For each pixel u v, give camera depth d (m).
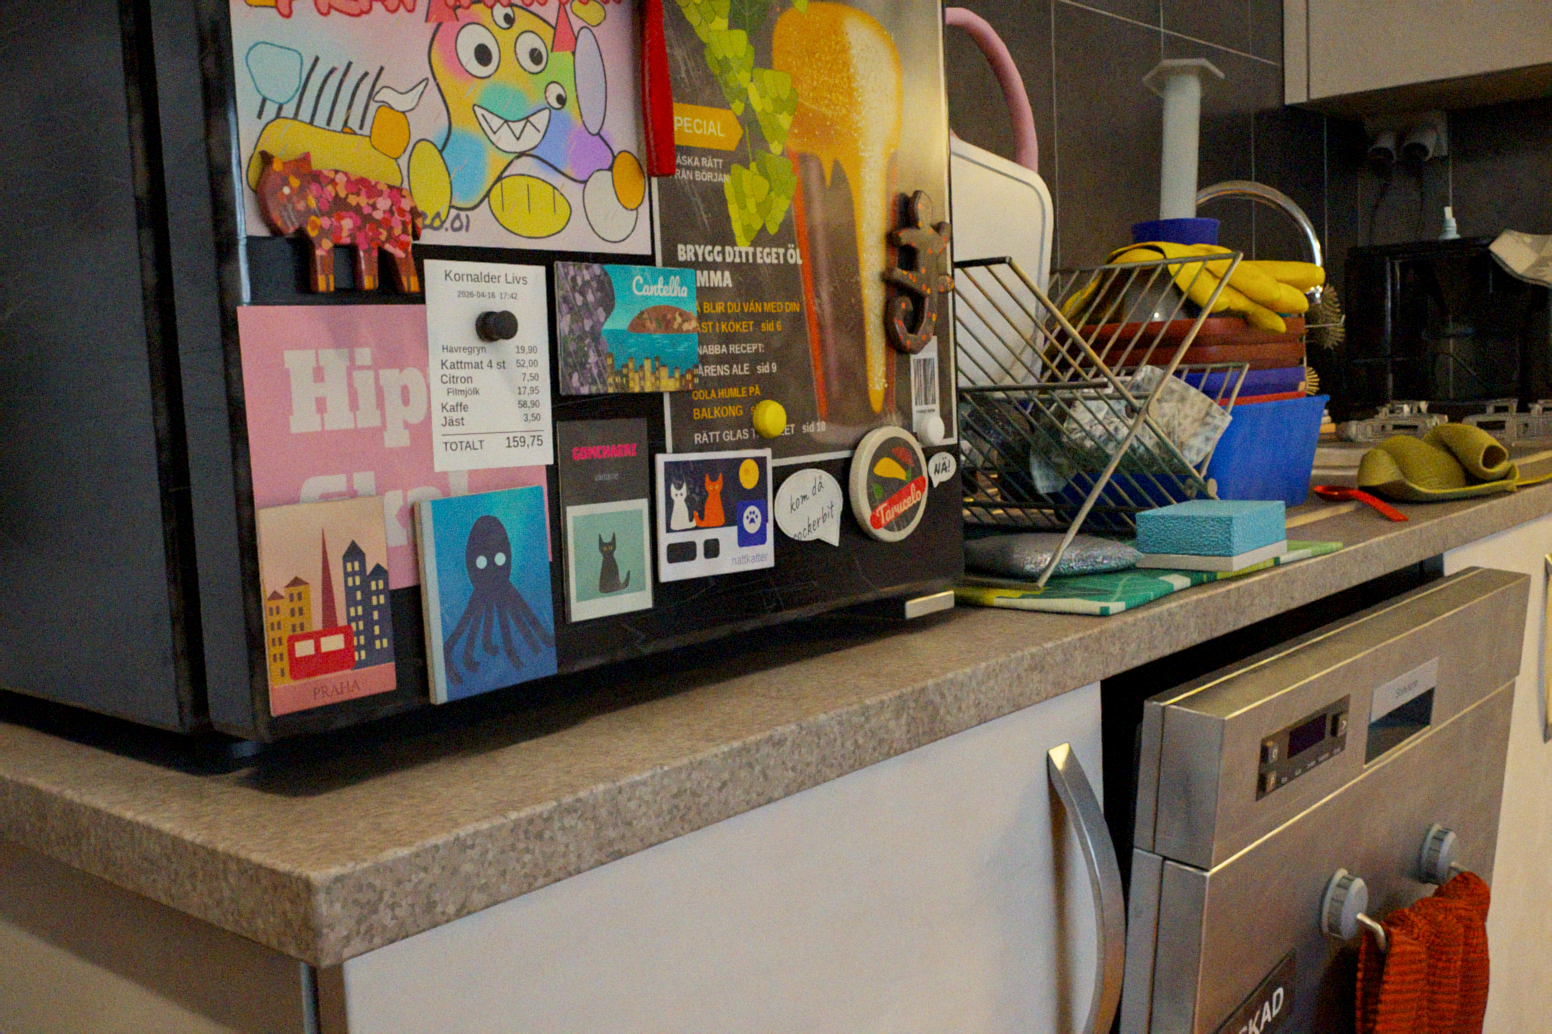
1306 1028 0.987
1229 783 0.830
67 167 0.571
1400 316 2.402
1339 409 2.699
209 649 0.537
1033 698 0.755
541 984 0.549
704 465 0.673
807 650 0.773
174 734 0.647
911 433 0.797
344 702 0.542
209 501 0.527
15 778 0.589
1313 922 0.970
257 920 0.474
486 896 0.498
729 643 0.803
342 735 0.631
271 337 0.515
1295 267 1.203
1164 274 1.223
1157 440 1.035
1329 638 1.004
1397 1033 0.965
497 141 0.586
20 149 0.596
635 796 0.548
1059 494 1.241
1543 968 1.592
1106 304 1.275
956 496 0.831
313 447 0.529
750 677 0.712
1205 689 0.869
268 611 0.512
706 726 0.617
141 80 0.536
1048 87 1.923
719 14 0.677
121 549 0.574
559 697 0.686
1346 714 0.949
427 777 0.557
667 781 0.561
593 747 0.590
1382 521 1.217
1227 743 0.821
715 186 0.679
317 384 0.529
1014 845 0.791
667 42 0.653
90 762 0.604
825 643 0.791
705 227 0.675
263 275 0.513
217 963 0.537
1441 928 1.026
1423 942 0.984
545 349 0.607
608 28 0.627
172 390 0.548
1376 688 0.996
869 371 0.768
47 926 0.632
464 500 0.570
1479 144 2.595
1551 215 2.533
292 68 0.519
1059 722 0.822
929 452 0.810
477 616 0.577
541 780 0.545
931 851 0.733
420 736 0.622
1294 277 1.201
